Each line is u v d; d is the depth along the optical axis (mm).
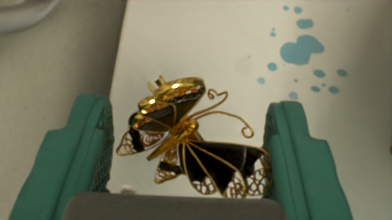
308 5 347
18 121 363
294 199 115
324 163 127
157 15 390
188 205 66
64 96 418
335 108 358
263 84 374
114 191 447
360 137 357
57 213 109
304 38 354
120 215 64
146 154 425
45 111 396
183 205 66
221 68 383
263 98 377
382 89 342
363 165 361
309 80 361
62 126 431
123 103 421
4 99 337
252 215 65
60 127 428
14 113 354
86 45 427
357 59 344
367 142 356
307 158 128
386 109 345
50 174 120
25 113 369
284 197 117
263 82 373
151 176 429
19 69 344
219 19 373
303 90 364
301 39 355
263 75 372
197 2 376
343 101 355
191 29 383
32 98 372
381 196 361
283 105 153
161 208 66
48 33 365
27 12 272
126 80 414
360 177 364
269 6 358
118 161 437
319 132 367
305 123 145
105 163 157
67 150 128
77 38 408
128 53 408
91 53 440
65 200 113
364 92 348
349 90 351
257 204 67
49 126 409
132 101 417
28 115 374
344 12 339
